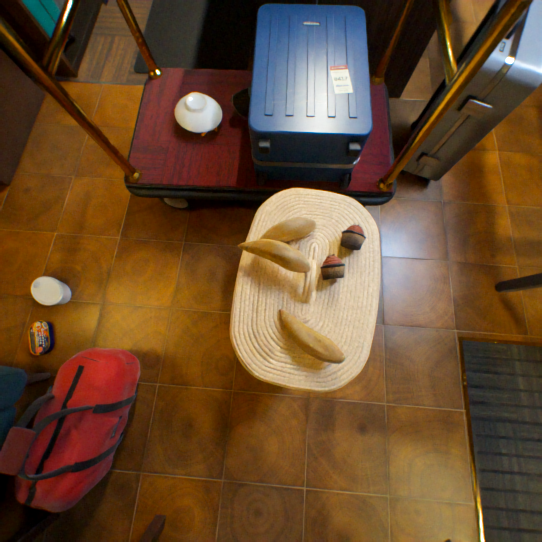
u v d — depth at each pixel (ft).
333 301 2.011
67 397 2.420
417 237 3.661
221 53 4.565
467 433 3.019
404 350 3.263
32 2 3.712
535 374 3.172
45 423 2.074
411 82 4.397
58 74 4.424
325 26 2.498
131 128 4.174
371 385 3.159
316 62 2.379
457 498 2.854
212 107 2.925
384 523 2.798
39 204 3.823
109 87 4.398
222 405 3.108
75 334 3.332
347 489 2.881
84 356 2.603
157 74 3.280
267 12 2.552
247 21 4.768
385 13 3.195
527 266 3.543
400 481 2.898
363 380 3.174
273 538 2.768
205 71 3.344
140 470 2.937
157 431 3.039
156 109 3.187
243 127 3.111
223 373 3.202
